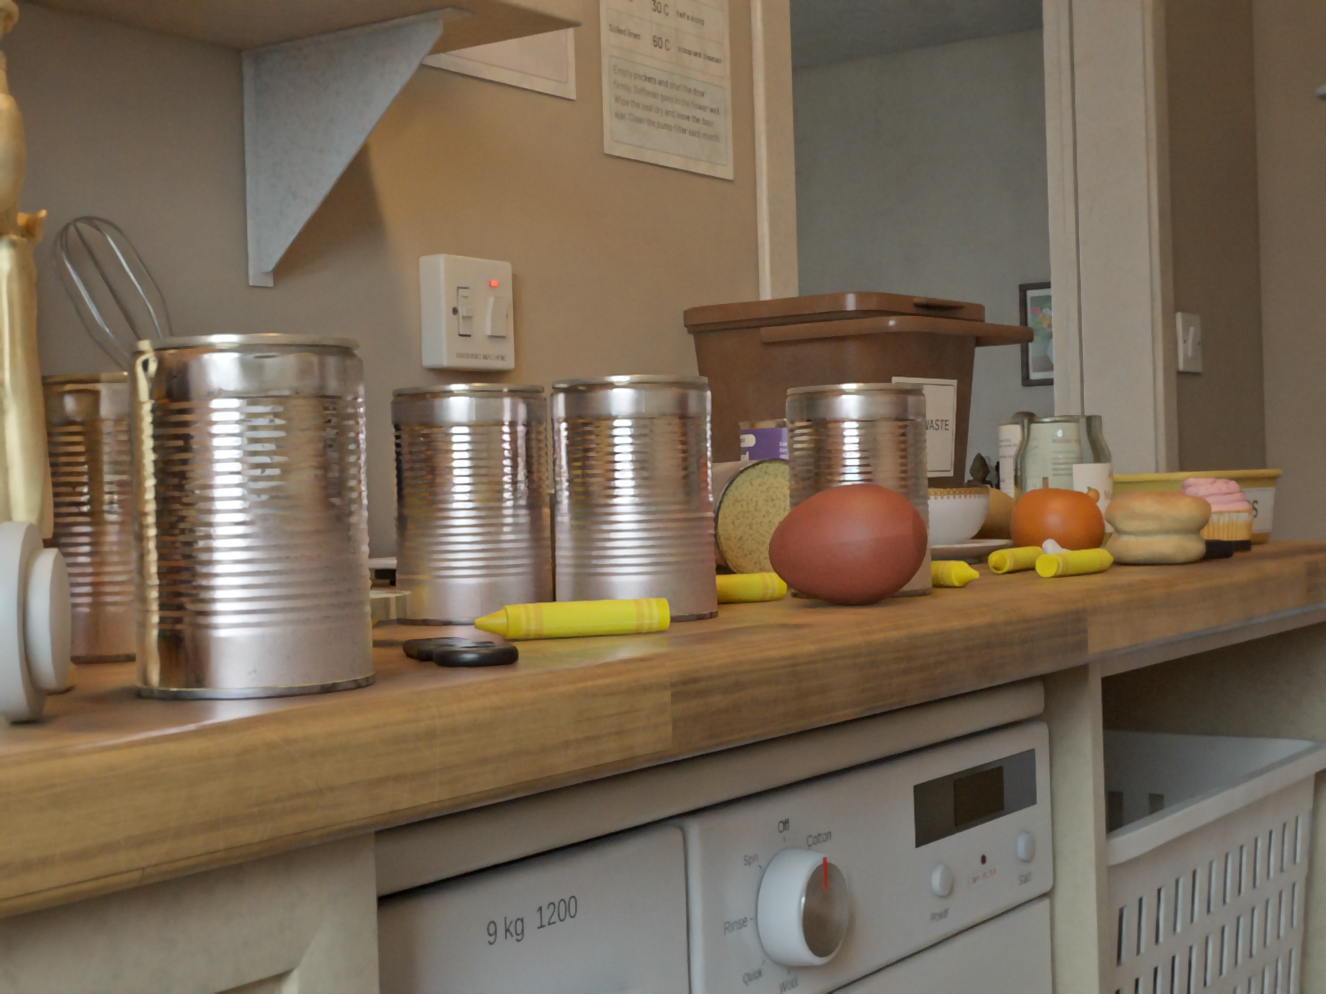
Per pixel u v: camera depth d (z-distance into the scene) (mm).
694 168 1840
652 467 885
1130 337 2829
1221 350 3065
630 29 1759
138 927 537
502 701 640
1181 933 1346
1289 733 1657
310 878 591
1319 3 3173
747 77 1925
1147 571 1217
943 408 1728
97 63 1268
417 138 1523
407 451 924
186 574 605
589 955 769
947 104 6578
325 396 616
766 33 1930
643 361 1767
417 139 1523
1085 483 1442
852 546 941
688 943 835
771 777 888
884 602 987
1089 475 1443
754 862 871
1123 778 1705
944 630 903
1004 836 1085
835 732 939
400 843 685
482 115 1588
